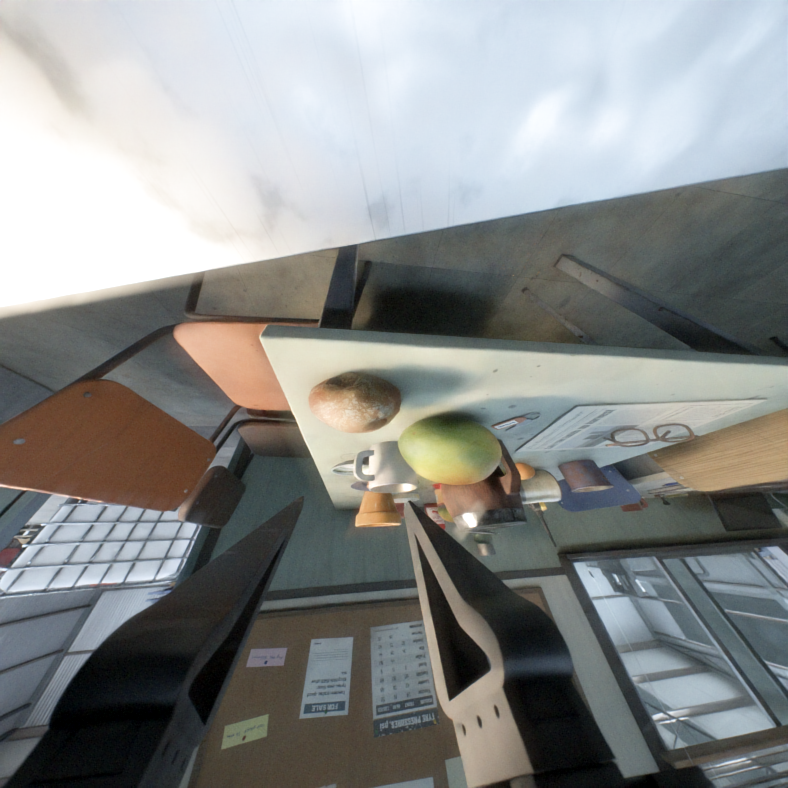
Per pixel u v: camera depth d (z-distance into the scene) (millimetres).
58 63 152
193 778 664
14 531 1475
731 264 829
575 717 55
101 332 937
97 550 2277
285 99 168
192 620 56
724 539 1347
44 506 3682
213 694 67
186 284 789
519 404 338
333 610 939
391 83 165
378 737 749
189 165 194
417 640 911
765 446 611
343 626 914
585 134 191
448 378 275
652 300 529
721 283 892
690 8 147
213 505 800
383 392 242
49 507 3767
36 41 145
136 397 428
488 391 304
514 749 51
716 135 195
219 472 777
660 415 389
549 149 197
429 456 281
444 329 1016
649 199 652
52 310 844
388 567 1072
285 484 1277
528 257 771
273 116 175
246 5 139
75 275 264
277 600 952
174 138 181
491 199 224
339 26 146
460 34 150
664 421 412
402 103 173
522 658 59
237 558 79
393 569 1069
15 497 1121
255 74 159
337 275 415
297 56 154
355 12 142
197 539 1062
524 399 326
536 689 58
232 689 781
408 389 290
